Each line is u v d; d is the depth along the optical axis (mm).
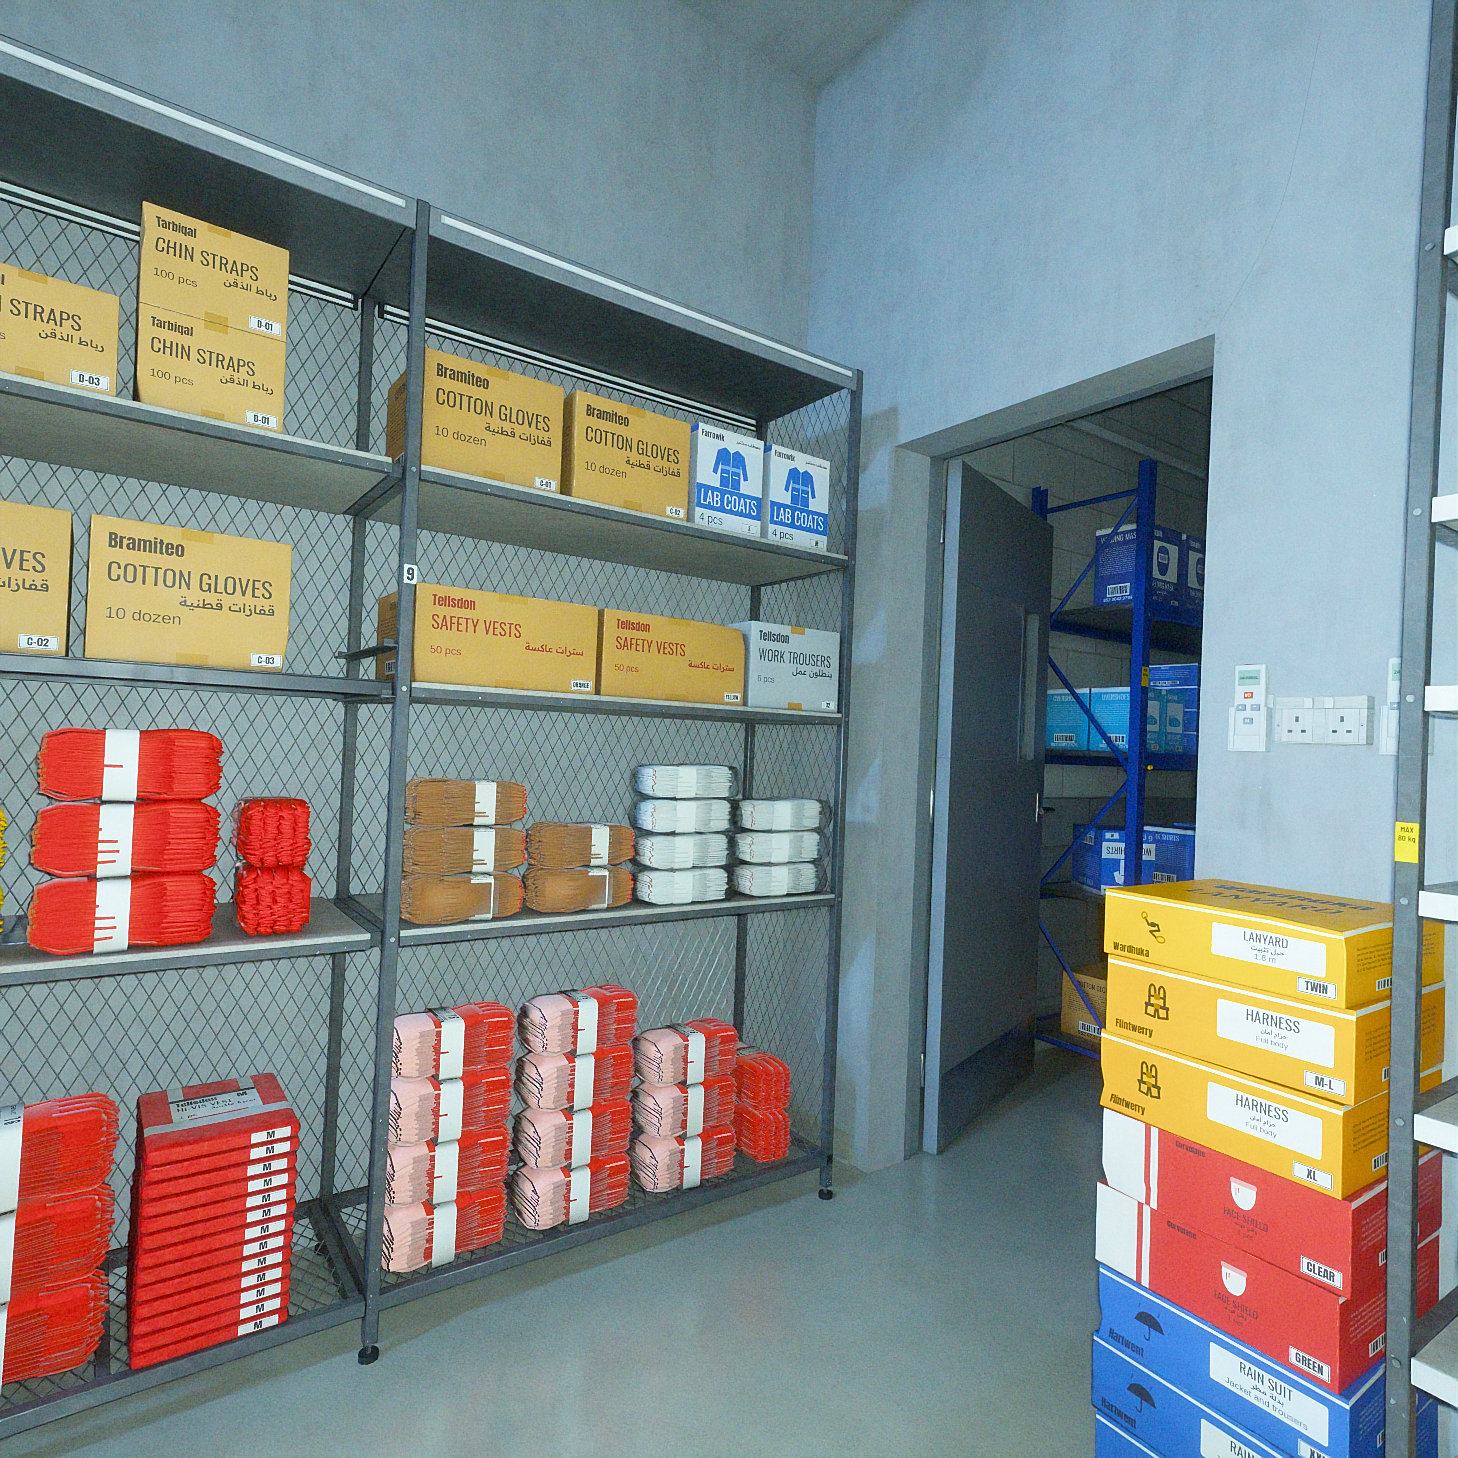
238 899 1670
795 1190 2437
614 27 2506
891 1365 1767
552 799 2426
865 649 2642
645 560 2447
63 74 1426
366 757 2146
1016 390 2239
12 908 1770
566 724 2415
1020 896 3232
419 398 1748
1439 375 1154
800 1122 2790
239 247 1584
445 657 1797
